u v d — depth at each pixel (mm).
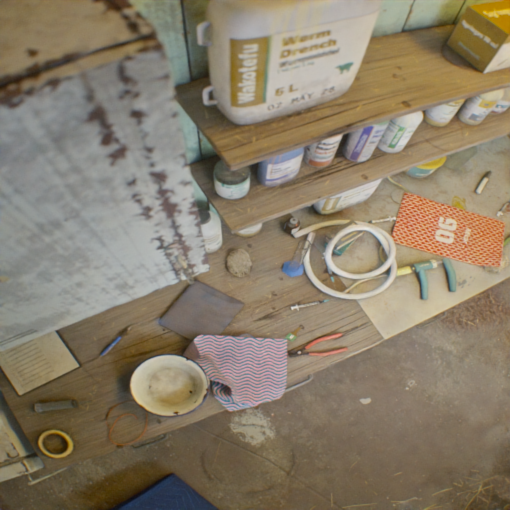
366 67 774
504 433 1993
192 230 694
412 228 1435
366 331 1317
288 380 1260
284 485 1897
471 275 1389
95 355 1267
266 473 1917
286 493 1882
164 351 1280
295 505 1860
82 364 1256
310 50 568
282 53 551
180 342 1291
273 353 1286
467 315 2216
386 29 800
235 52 527
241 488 1887
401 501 1866
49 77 290
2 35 306
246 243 1406
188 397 1230
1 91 285
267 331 1310
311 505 1861
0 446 1159
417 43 811
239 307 1321
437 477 1913
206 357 1262
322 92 693
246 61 546
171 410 1179
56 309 772
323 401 2050
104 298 831
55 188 424
